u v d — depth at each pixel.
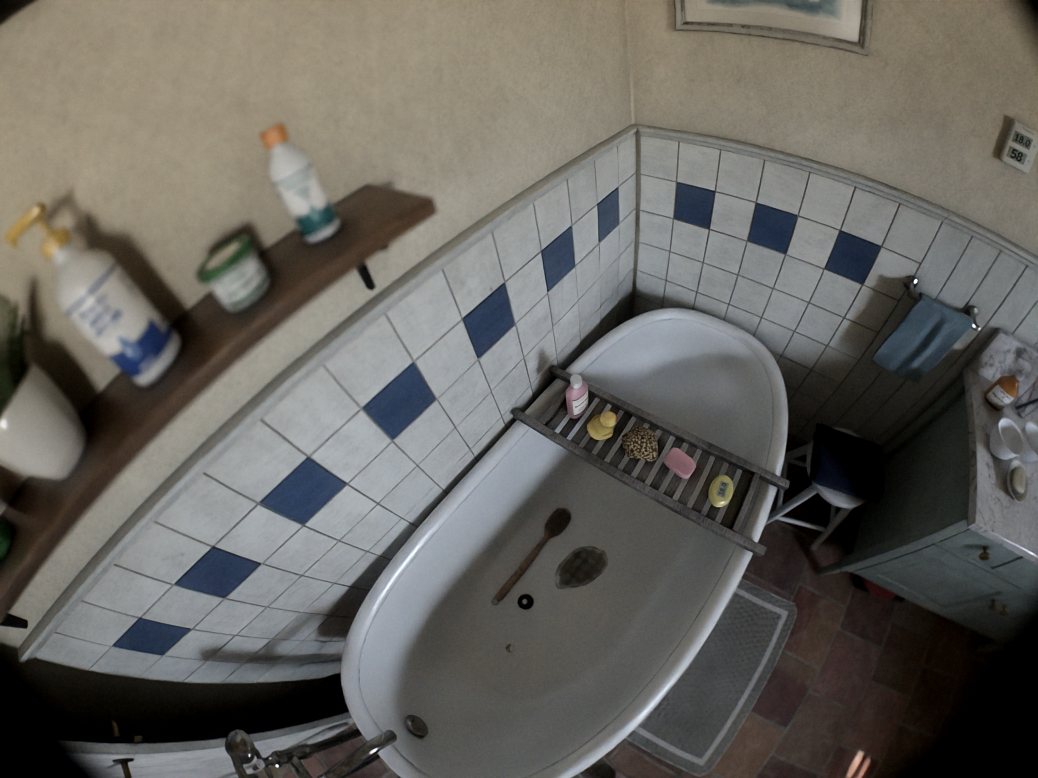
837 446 0.802
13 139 0.117
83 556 0.249
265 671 0.610
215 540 0.437
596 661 0.794
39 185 0.158
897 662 0.467
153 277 0.297
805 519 1.036
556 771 0.373
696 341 1.203
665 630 0.662
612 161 0.934
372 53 0.388
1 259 0.141
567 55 0.654
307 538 0.605
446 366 0.744
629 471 0.838
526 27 0.546
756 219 0.866
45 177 0.161
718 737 0.576
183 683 0.406
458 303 0.699
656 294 1.347
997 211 0.317
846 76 0.469
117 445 0.199
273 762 0.283
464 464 0.960
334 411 0.564
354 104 0.407
